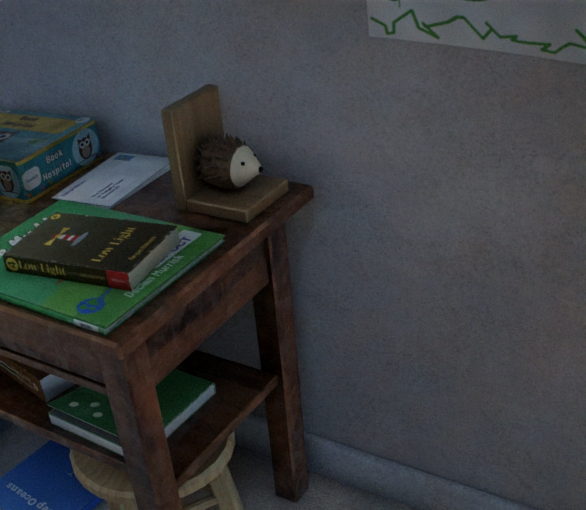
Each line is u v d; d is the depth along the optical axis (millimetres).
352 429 1381
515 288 1057
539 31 848
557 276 1010
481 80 924
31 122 1280
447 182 1029
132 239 993
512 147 950
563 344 1058
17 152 1182
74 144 1230
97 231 1021
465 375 1184
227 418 1201
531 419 1156
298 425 1347
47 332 941
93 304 932
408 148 1034
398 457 1355
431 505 1352
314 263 1231
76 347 997
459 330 1147
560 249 987
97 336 897
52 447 1590
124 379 960
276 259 1156
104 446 1181
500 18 866
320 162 1124
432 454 1307
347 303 1238
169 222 1086
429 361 1208
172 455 1154
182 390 1232
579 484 1166
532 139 929
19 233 1098
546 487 1207
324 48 1019
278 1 1015
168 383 1249
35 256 991
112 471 1246
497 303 1086
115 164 1254
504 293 1071
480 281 1083
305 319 1304
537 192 963
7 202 1206
